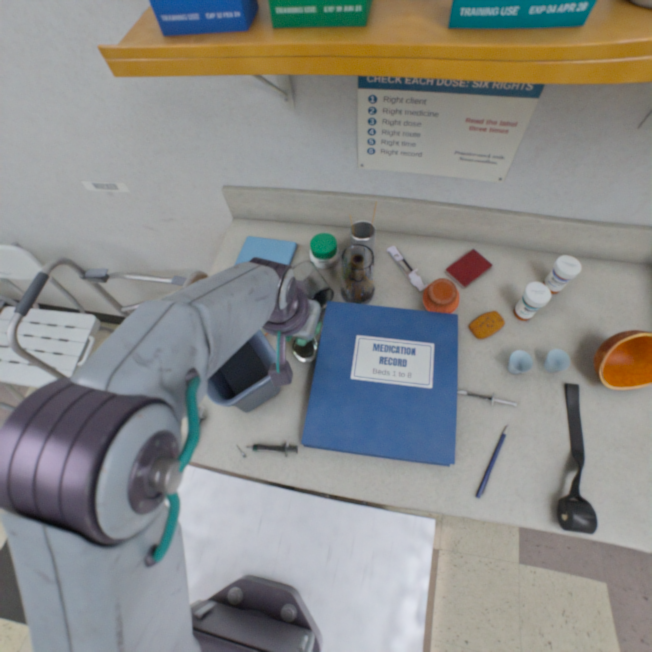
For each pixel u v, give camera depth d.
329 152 0.728
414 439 0.626
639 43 0.299
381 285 0.812
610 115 0.547
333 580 0.602
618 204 0.682
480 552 1.310
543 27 0.342
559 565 1.265
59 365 1.321
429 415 0.642
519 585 1.249
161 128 0.742
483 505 0.600
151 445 0.152
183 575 0.219
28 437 0.136
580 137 0.585
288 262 0.842
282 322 0.439
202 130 0.731
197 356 0.209
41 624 0.155
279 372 0.442
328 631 0.568
